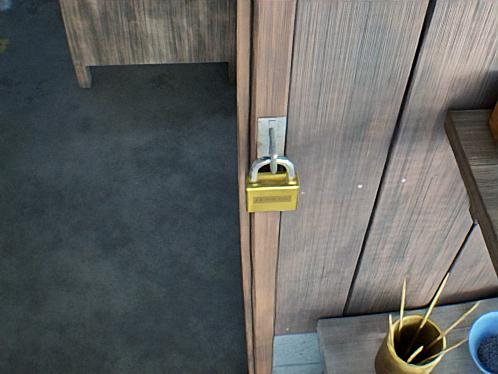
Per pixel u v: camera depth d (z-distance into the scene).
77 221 1.759
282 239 0.657
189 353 1.522
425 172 0.612
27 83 2.151
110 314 1.558
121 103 2.158
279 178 0.534
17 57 2.246
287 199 0.542
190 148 2.057
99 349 1.473
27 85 2.143
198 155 2.041
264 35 0.437
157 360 1.488
